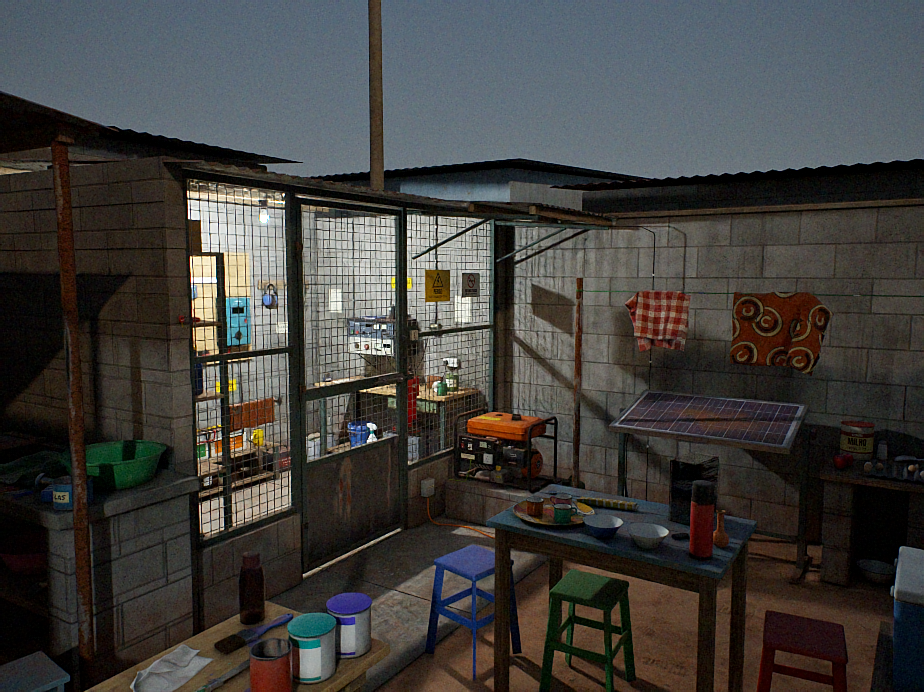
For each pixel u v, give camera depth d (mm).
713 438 4095
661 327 4187
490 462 4887
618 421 4478
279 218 6221
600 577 3023
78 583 2596
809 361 3768
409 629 3468
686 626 3537
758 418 4303
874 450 4412
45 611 2840
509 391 5749
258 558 1959
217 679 1664
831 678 2687
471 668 3147
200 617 3420
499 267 5585
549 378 5546
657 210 8391
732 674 2914
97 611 2830
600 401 5336
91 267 3459
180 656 1784
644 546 2564
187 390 3274
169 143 7287
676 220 4919
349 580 4011
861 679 3110
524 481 5018
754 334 3917
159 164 3114
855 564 4322
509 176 8942
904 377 4295
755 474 4794
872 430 4255
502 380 5737
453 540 4610
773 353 3877
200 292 5577
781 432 4087
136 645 2982
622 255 5145
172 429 3244
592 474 5425
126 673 1726
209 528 4821
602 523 2746
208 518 5015
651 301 4216
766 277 4647
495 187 9060
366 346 5954
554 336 5491
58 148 2431
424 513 4923
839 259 4418
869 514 4460
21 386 3900
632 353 5171
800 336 3756
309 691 1647
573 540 2656
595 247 5249
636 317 4239
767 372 4695
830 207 4409
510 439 4820
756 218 4647
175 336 3204
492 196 9095
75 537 2579
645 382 5138
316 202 3920
